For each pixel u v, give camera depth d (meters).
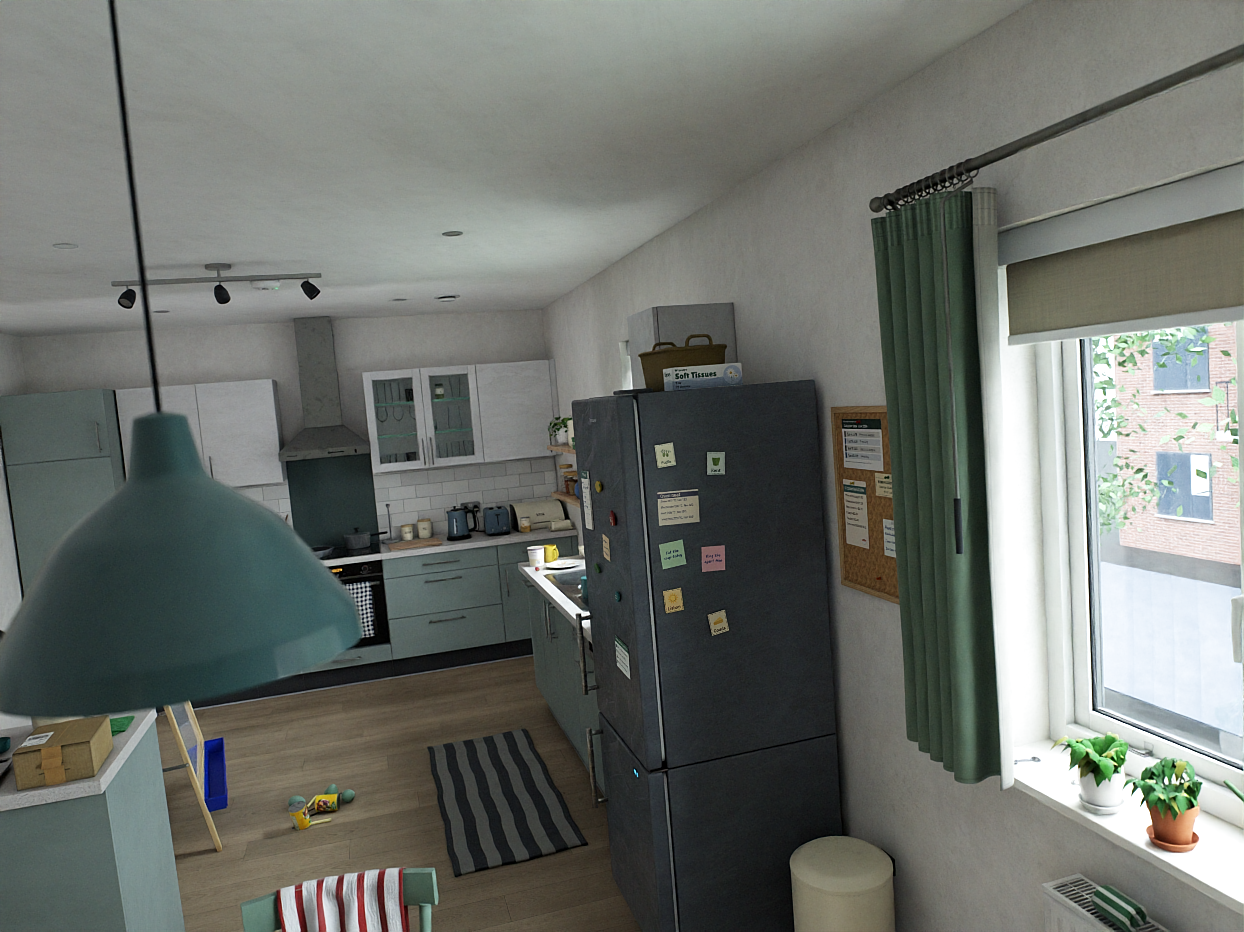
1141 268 1.654
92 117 1.957
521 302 6.225
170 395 5.730
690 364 2.822
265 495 6.235
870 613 2.587
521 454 6.433
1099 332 1.759
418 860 3.554
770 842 2.743
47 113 1.907
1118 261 1.703
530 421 6.438
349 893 1.808
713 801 2.677
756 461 2.654
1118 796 1.760
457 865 3.472
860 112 2.369
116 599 0.723
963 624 1.898
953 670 1.916
